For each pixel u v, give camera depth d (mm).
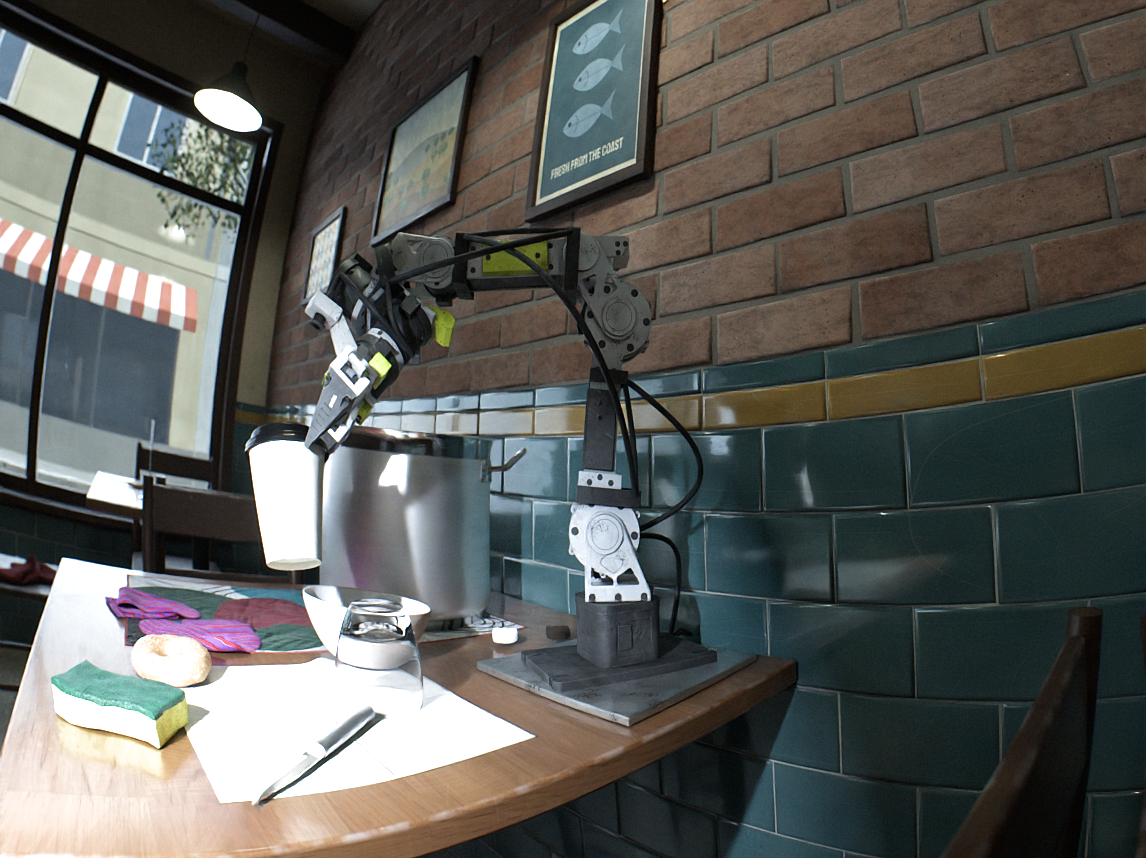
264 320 2214
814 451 739
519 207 1215
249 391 2083
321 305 547
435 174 1471
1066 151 662
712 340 868
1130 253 598
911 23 815
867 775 591
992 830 156
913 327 713
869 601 653
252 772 231
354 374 502
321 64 2613
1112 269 605
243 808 190
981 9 767
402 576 662
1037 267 651
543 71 1257
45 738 115
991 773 525
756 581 733
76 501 1239
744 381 818
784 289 821
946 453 654
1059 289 632
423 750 352
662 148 1016
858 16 868
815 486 726
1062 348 615
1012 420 625
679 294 917
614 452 668
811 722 645
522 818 321
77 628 263
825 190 826
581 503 638
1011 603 573
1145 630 306
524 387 1075
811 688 660
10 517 891
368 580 640
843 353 752
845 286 776
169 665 283
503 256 684
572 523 628
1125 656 494
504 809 312
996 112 723
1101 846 436
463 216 1351
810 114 873
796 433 758
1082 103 664
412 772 314
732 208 902
